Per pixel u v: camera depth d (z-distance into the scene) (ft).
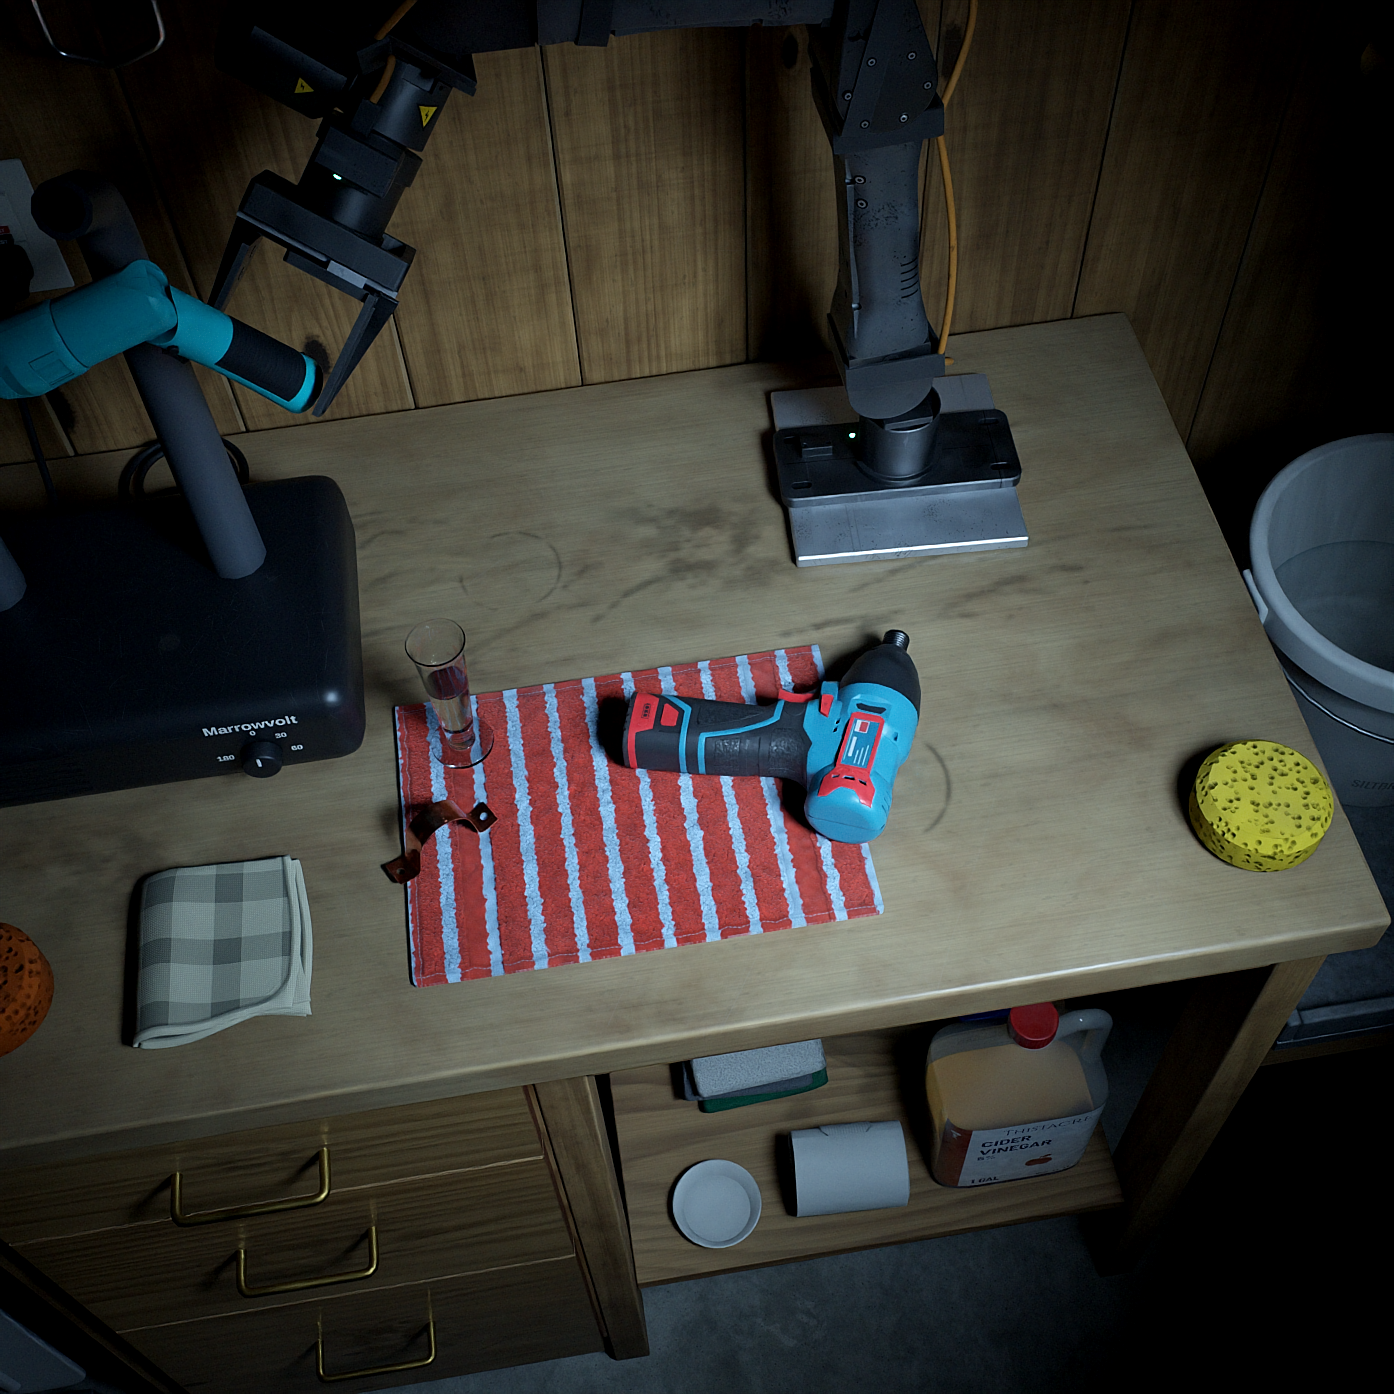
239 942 3.666
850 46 3.173
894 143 3.414
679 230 4.296
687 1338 6.045
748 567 4.245
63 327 2.986
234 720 3.732
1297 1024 4.328
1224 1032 4.417
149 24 3.621
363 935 3.700
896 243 3.658
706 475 4.425
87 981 3.661
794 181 4.227
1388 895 4.649
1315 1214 6.215
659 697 3.835
